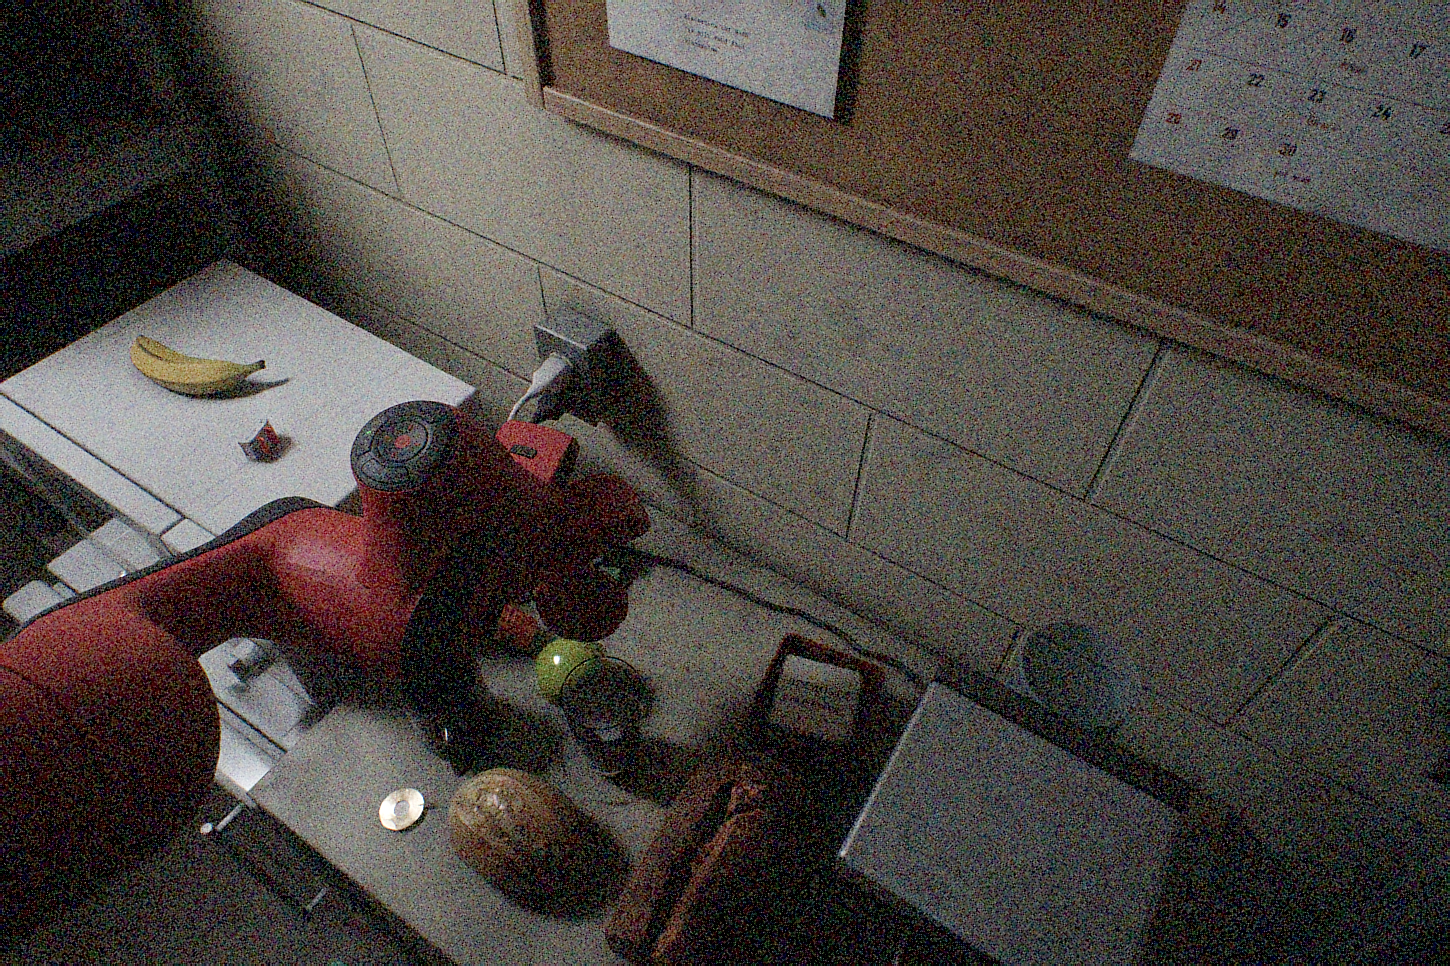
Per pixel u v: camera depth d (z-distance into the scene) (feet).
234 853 3.362
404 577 1.825
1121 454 2.366
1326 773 2.709
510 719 3.178
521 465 2.238
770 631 3.447
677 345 3.075
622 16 2.246
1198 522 2.372
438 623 1.841
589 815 2.964
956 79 1.914
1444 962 4.988
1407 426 1.923
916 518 2.976
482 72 2.746
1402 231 1.636
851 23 1.961
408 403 1.910
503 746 3.112
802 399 2.905
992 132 1.945
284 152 3.654
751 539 3.607
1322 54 1.533
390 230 3.595
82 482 2.992
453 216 3.303
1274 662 2.540
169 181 4.395
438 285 3.664
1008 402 2.458
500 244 3.256
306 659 3.154
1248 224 1.785
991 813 2.019
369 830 2.911
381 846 2.880
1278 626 2.450
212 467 3.042
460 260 3.461
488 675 3.288
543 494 2.266
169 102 3.566
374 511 1.819
